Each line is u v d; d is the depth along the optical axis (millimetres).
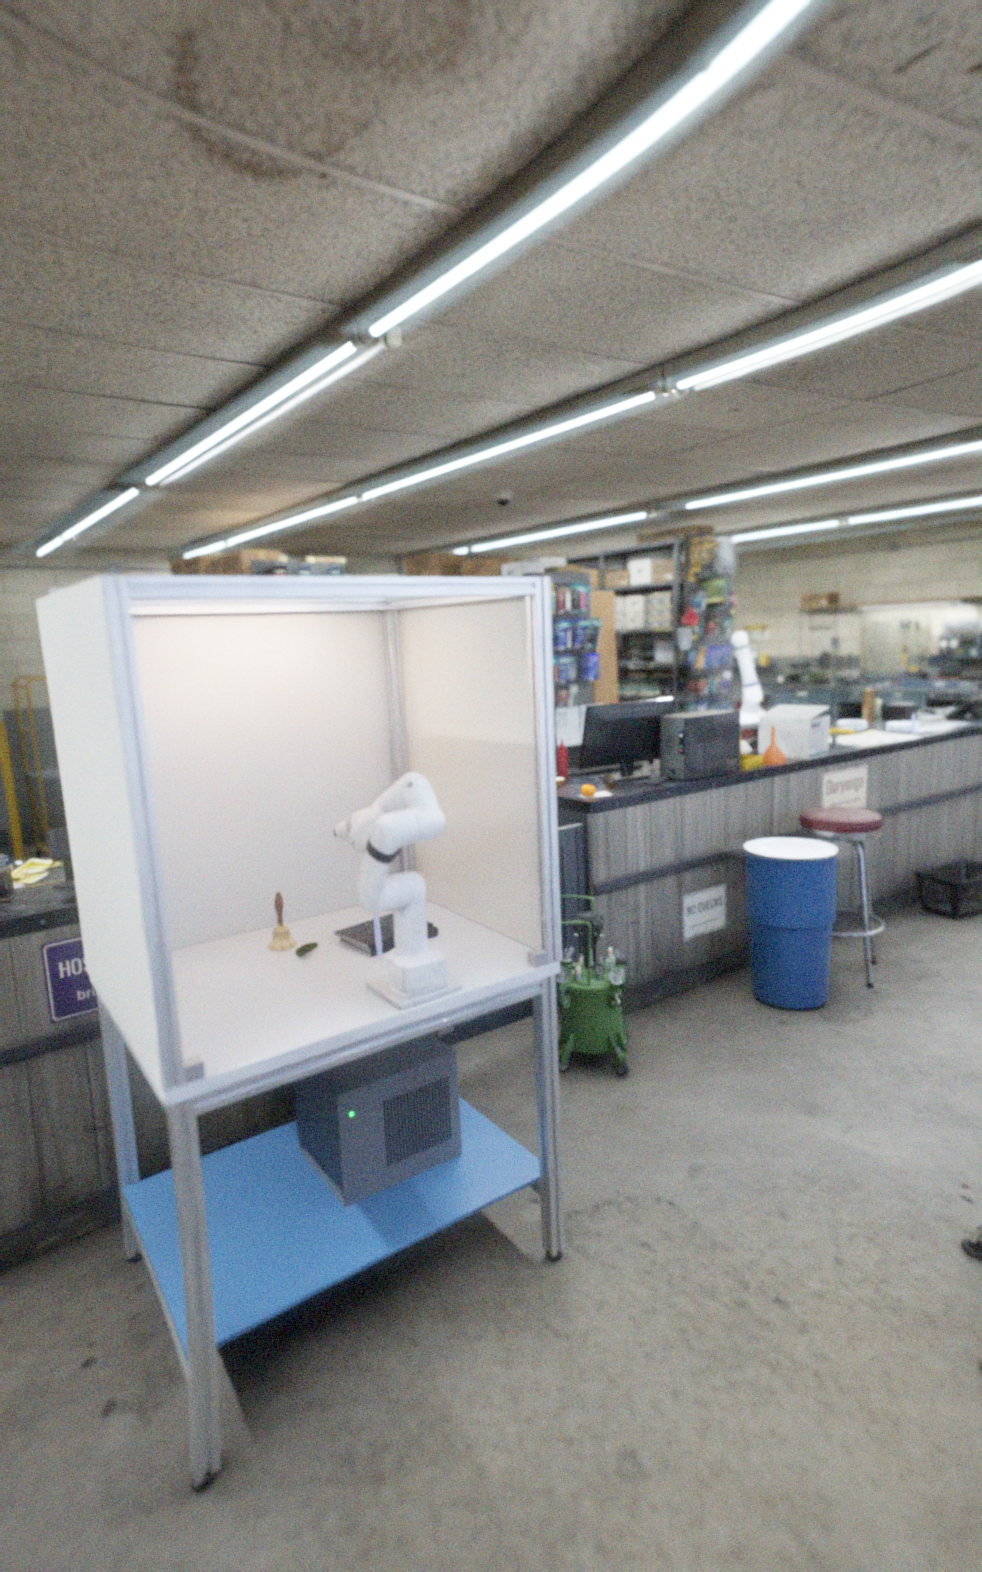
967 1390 2022
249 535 6603
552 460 4678
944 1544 1770
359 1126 2258
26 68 1549
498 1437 1895
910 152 1887
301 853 2638
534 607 2047
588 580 6351
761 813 4203
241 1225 2222
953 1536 1783
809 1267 2322
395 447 4189
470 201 1882
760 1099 3108
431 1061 2364
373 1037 1944
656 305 2512
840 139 1797
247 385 3122
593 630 6215
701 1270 2318
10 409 3338
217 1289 2017
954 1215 2514
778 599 11275
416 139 1658
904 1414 1958
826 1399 1974
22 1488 1935
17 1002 2405
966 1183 2646
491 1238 2464
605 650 6680
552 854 2167
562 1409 1948
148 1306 2301
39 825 7857
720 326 2725
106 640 1525
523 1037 3638
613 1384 2001
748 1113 3024
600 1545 1718
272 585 1682
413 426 3792
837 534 9885
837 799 4549
